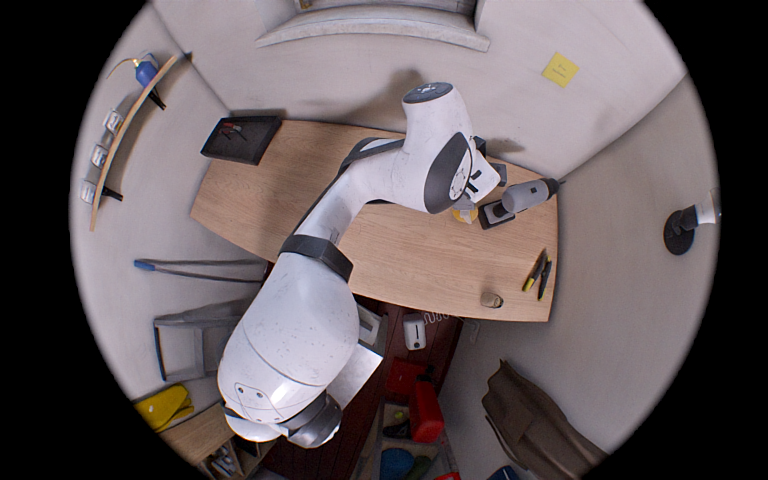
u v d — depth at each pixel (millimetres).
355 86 486
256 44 291
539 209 563
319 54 378
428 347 1191
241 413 63
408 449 522
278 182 588
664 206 122
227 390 69
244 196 573
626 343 133
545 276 475
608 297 257
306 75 455
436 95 186
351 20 265
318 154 618
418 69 391
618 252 265
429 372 1045
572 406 165
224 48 298
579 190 471
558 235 554
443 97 185
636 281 179
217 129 559
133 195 234
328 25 265
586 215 424
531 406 289
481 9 207
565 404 192
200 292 632
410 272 508
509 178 596
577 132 365
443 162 194
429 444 541
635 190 225
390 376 1077
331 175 593
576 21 113
